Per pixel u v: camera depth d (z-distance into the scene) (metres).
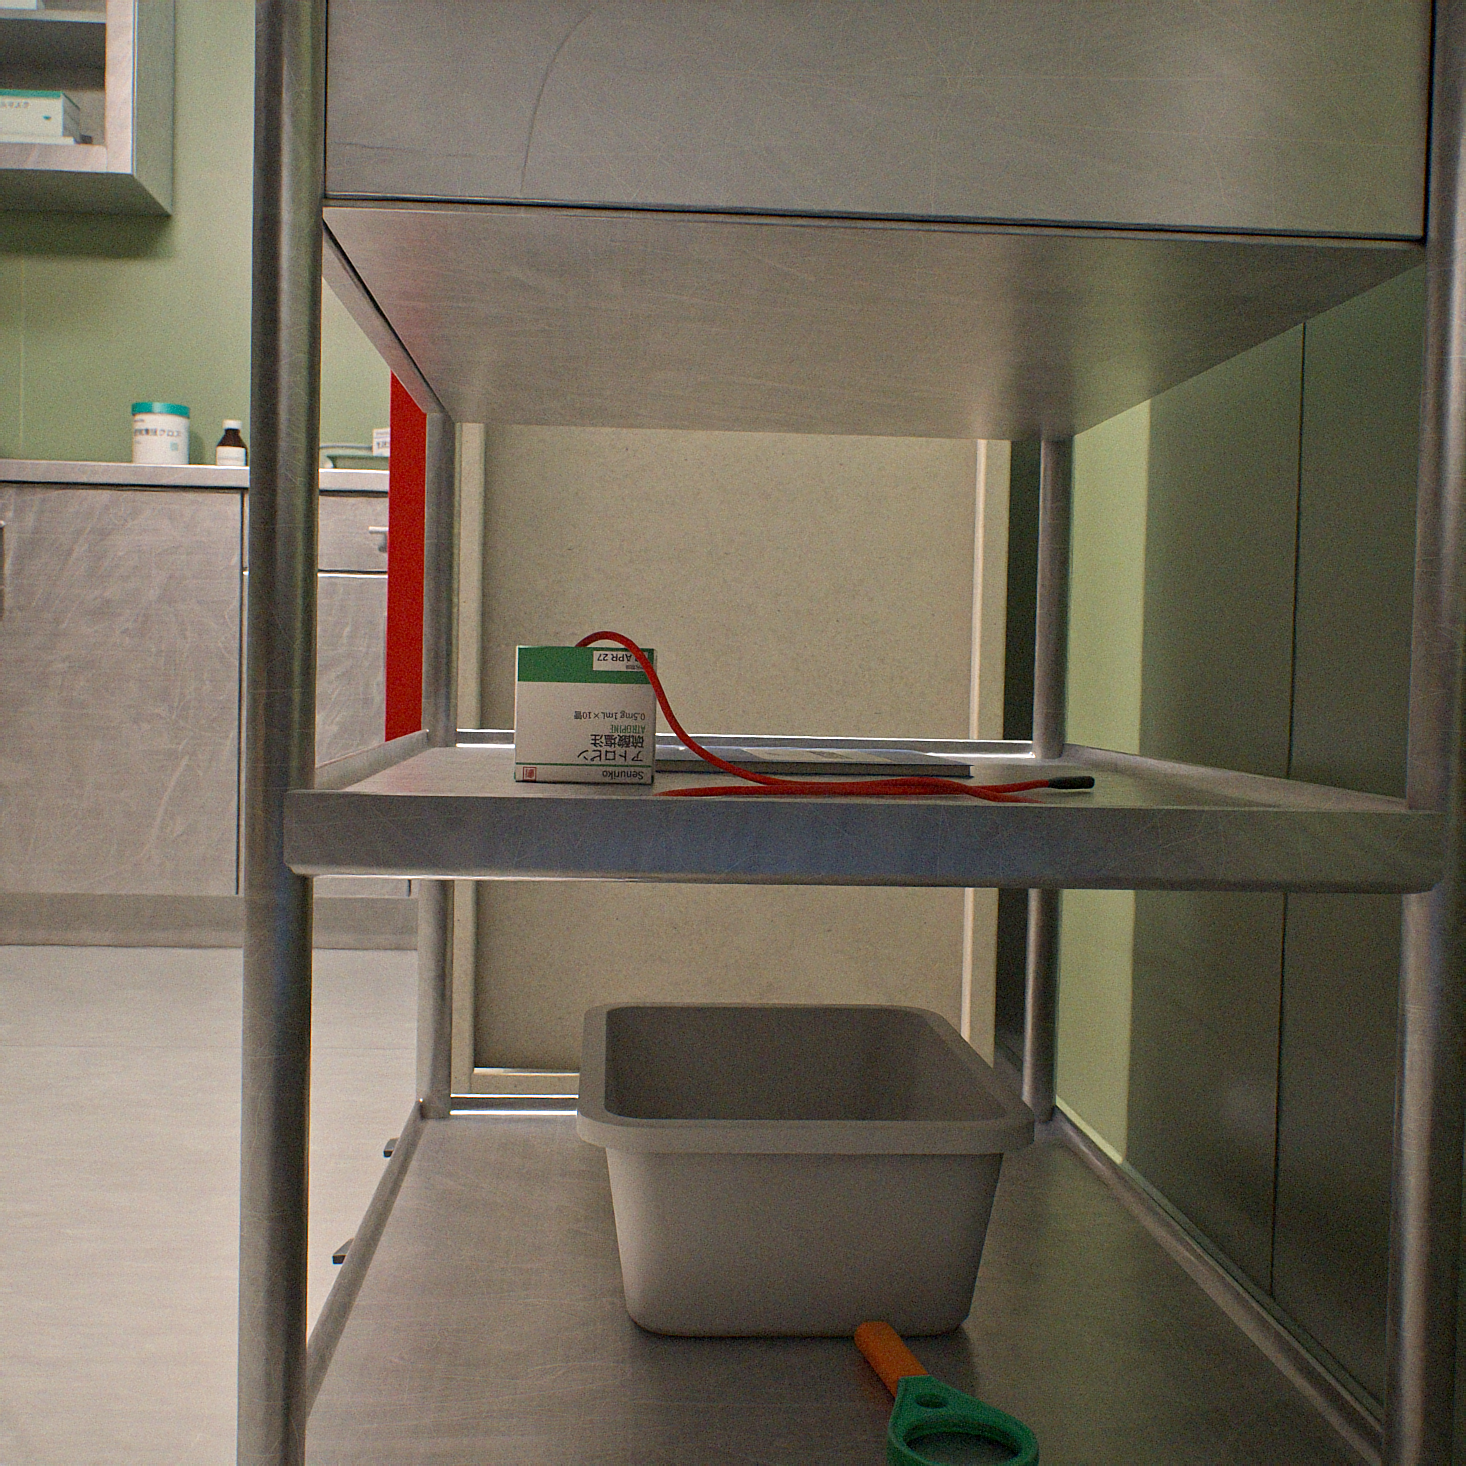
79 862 3.059
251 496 0.626
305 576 0.628
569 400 1.096
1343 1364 0.901
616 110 0.643
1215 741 1.110
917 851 0.642
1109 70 0.654
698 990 1.473
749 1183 0.819
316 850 0.628
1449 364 0.650
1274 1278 0.999
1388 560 0.868
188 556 3.052
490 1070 1.508
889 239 0.671
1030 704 1.601
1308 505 0.969
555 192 0.642
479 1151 1.149
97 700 3.051
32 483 3.066
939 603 1.474
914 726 1.476
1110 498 1.356
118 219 3.594
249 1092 0.632
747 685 1.466
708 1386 0.781
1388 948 0.859
